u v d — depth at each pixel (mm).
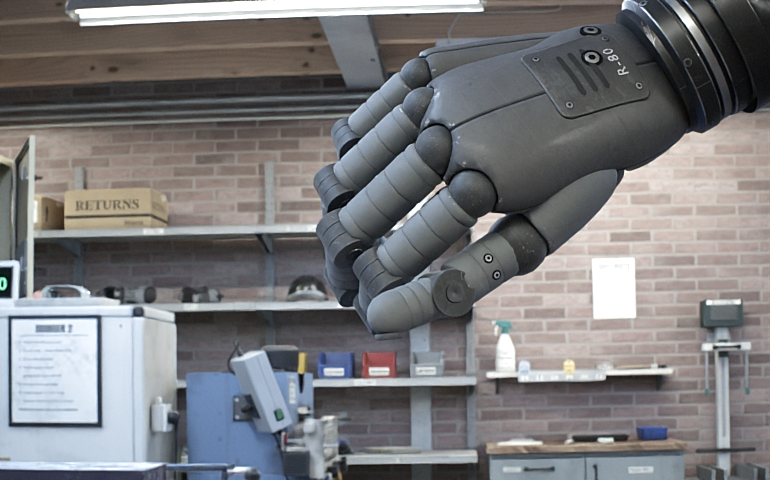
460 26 6127
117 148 7055
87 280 7006
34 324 4129
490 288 485
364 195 495
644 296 6836
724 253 6833
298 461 4221
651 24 501
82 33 6224
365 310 508
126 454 4087
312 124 7007
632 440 6544
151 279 6988
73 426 4096
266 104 7033
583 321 6844
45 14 5621
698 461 6747
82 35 6223
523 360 6845
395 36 6140
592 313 6843
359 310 516
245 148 7016
